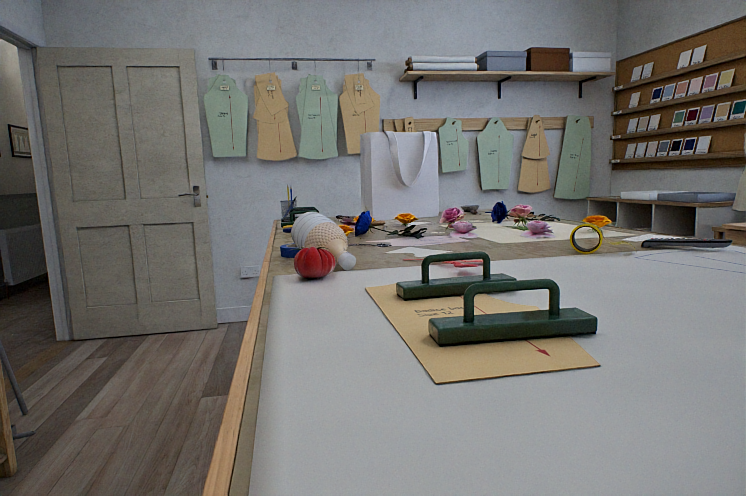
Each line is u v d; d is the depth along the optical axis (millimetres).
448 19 3751
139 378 2736
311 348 566
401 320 656
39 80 3207
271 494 305
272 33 3537
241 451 358
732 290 763
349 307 740
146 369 2865
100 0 3310
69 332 3462
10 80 5203
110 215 3360
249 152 3625
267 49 3546
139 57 3255
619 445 347
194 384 2629
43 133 3255
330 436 372
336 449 354
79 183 3309
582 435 361
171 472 1835
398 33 3698
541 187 4032
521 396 428
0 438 1813
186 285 3532
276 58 3488
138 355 3106
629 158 3869
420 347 551
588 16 3951
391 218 2216
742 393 419
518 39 3873
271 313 720
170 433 2122
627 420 381
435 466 329
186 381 2673
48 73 3172
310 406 422
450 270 998
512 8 3829
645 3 3686
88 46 3336
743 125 2951
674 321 620
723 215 2903
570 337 568
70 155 3275
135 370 2856
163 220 3427
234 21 3480
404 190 2224
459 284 775
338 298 798
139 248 3425
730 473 311
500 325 557
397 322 648
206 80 3501
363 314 700
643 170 3809
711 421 375
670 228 3255
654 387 436
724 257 1036
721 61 3017
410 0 3680
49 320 3996
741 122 2910
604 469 320
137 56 3252
